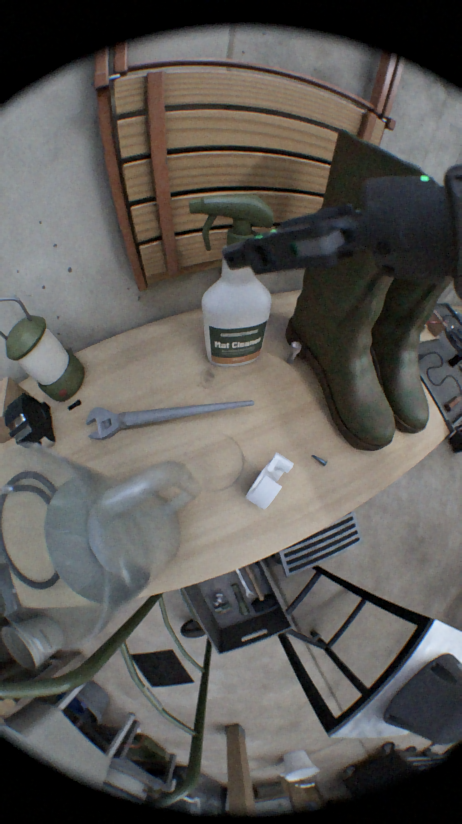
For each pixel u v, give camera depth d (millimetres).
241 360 373
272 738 437
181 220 224
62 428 322
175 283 369
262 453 332
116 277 300
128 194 158
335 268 225
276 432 346
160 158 124
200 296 422
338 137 92
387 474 329
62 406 337
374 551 1074
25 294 221
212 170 166
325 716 178
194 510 294
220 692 671
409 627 831
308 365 400
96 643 725
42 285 230
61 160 81
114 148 96
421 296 253
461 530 1103
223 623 727
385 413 311
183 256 282
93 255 243
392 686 165
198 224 239
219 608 736
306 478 321
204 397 361
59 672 396
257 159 161
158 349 393
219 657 794
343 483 321
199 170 161
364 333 285
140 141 97
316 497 311
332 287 253
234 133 118
